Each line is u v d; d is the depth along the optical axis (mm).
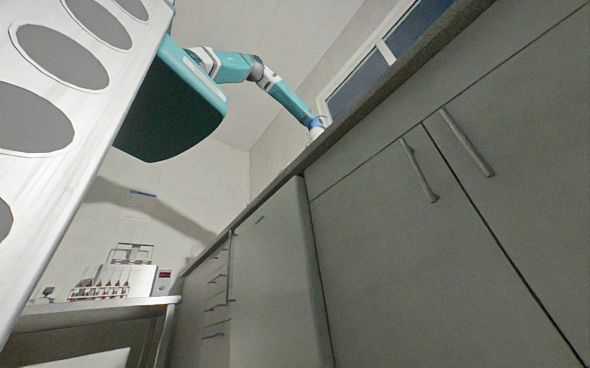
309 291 600
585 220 295
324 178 734
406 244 464
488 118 405
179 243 2034
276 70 2300
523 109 370
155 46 341
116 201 1886
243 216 1093
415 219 462
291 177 872
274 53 2156
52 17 229
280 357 623
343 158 686
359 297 519
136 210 1942
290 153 2255
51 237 170
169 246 1969
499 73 411
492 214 365
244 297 876
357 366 481
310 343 549
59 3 241
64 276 1502
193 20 1854
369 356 466
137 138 528
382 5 1706
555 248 307
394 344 433
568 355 281
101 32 269
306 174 822
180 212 2180
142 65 304
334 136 714
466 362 347
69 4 249
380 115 611
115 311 1191
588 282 282
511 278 331
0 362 1227
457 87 463
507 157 369
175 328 1717
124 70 277
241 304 881
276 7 1854
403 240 471
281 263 735
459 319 365
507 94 393
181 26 1878
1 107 173
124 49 288
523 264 325
